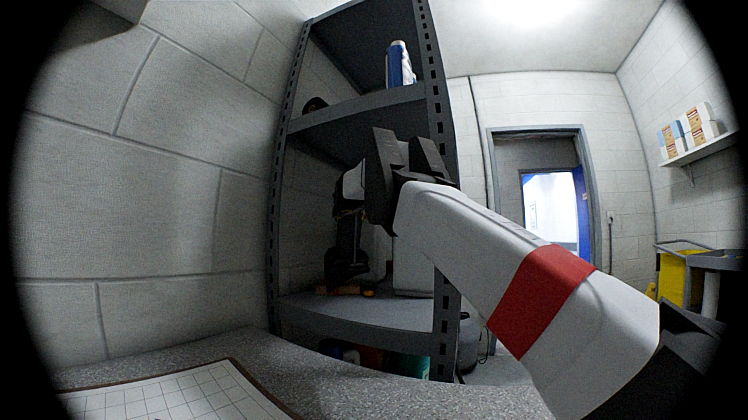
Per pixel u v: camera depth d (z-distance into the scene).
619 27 0.697
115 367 0.109
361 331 0.324
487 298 0.106
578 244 2.362
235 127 0.361
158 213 0.228
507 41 1.296
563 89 1.431
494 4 0.981
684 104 0.485
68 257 0.097
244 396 0.160
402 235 0.191
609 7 0.600
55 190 0.083
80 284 0.107
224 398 0.146
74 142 0.101
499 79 1.708
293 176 0.527
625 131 1.141
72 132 0.096
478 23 1.186
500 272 0.100
